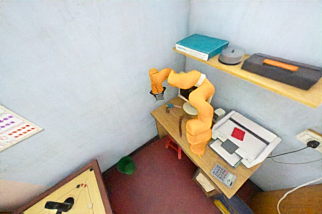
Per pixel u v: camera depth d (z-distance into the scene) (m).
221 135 0.916
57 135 0.900
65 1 0.528
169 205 1.366
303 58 0.556
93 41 0.674
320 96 0.465
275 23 0.572
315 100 0.457
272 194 1.071
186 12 0.892
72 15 0.566
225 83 0.966
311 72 0.485
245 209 0.986
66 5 0.536
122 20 0.692
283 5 0.524
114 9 0.641
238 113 0.963
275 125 0.814
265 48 0.649
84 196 1.021
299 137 0.709
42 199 1.052
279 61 0.560
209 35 0.870
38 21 0.519
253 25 0.641
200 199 1.361
